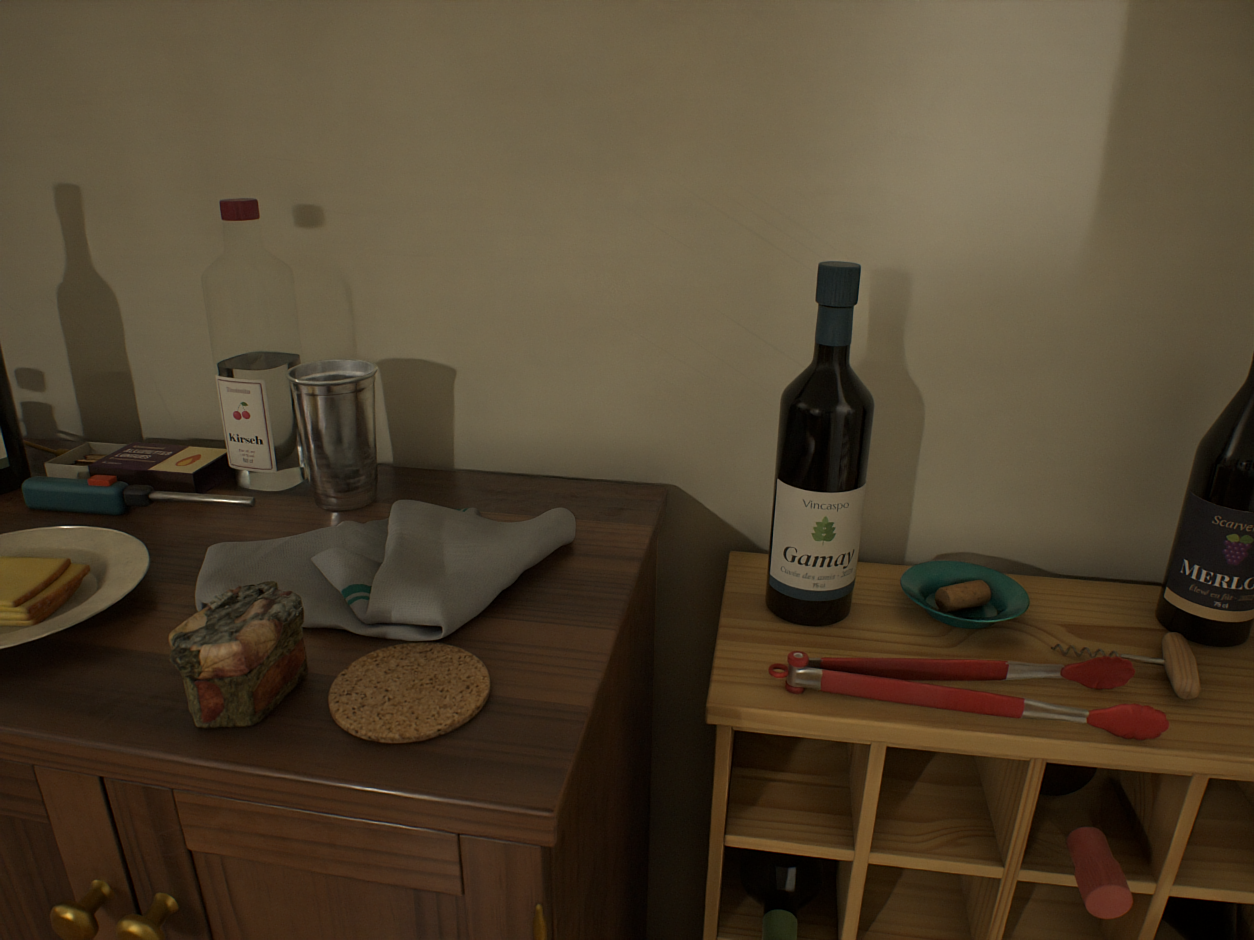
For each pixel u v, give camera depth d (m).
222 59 0.837
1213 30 0.695
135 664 0.593
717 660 0.724
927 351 0.826
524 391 0.907
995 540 0.880
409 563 0.682
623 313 0.861
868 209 0.790
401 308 0.897
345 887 0.537
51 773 0.541
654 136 0.798
